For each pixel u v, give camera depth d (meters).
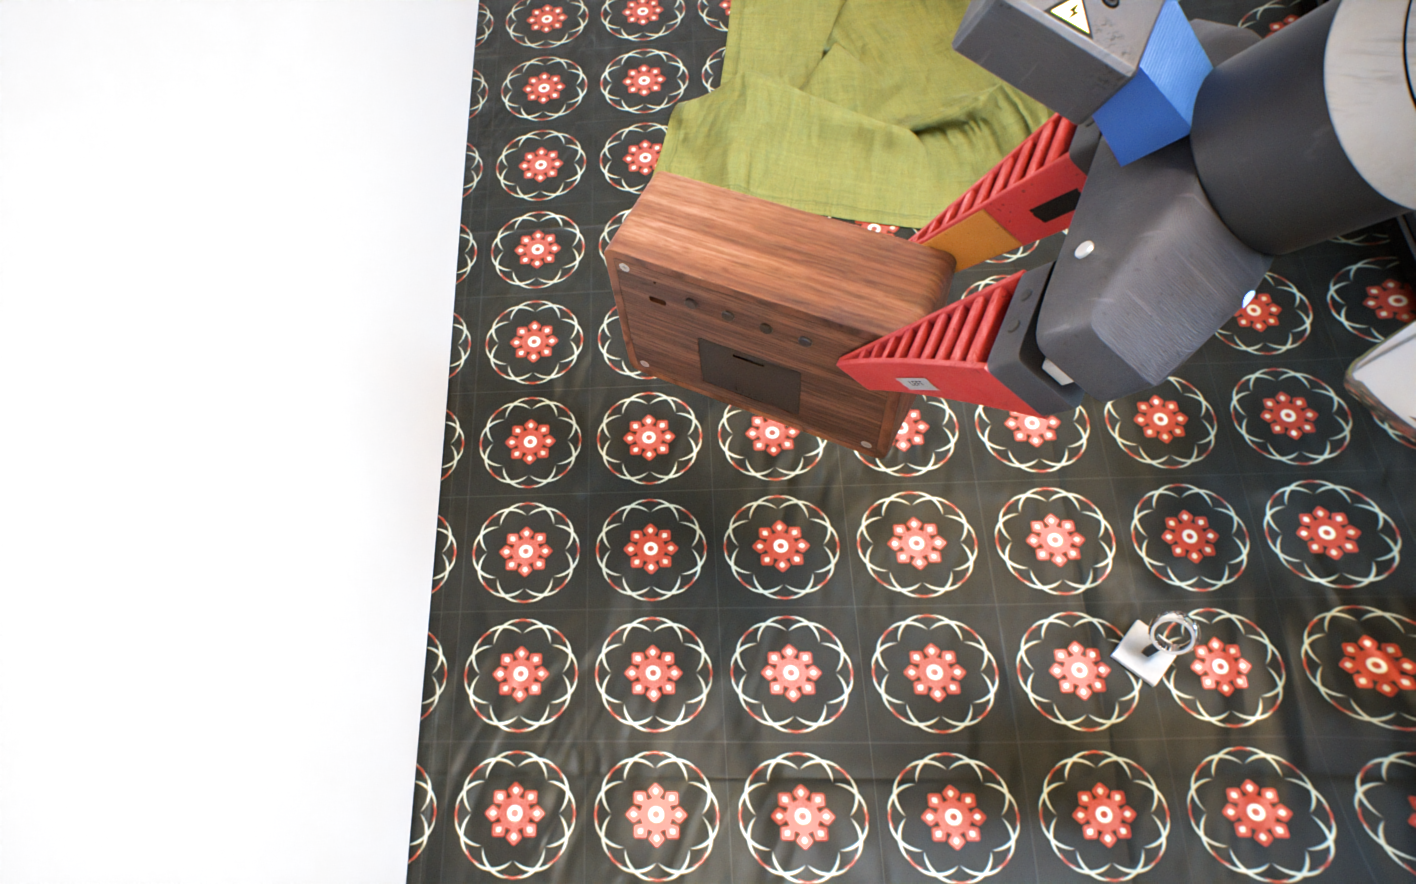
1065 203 0.328
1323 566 0.575
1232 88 0.234
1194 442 0.617
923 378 0.335
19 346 0.238
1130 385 0.263
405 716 0.569
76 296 0.262
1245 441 0.613
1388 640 0.554
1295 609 0.566
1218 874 0.514
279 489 0.395
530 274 0.731
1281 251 0.247
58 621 0.251
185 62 0.324
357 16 0.513
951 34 0.770
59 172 0.254
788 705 0.579
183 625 0.316
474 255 0.745
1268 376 0.629
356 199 0.505
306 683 0.419
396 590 0.556
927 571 0.603
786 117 0.727
